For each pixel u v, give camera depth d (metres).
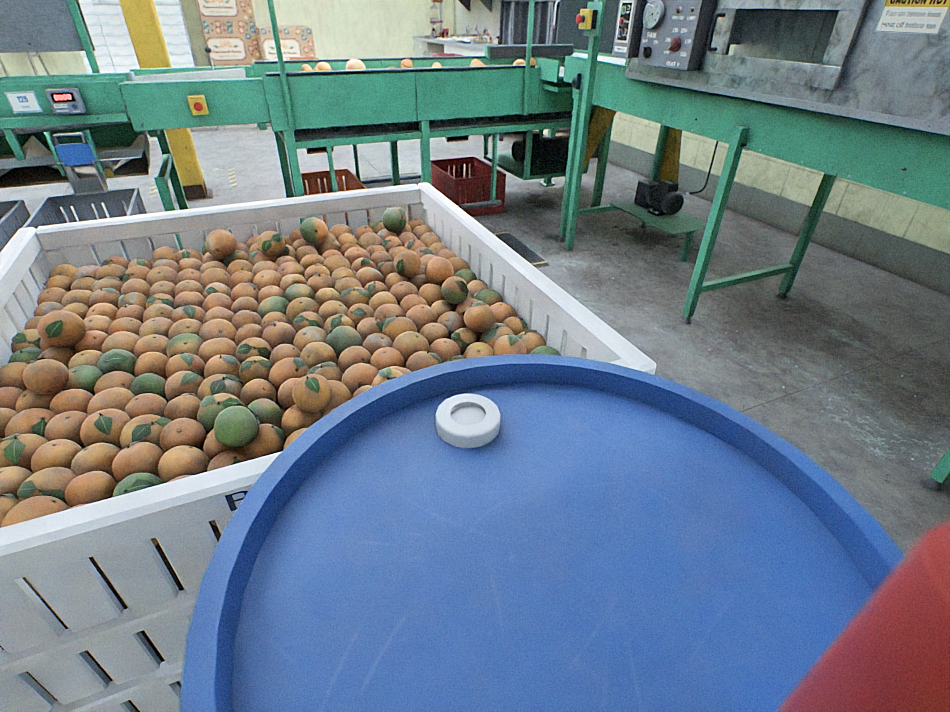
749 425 0.536
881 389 2.040
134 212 2.380
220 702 0.324
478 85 2.968
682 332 2.383
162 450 0.884
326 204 1.645
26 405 0.938
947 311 2.583
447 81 2.887
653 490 0.494
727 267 2.992
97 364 1.041
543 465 0.520
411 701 0.342
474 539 0.446
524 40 4.891
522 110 3.156
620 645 0.373
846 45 1.537
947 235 2.671
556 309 1.089
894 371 2.144
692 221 3.054
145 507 0.625
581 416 0.583
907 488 1.616
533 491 0.492
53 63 5.913
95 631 0.705
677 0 1.994
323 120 2.735
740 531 0.456
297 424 0.888
